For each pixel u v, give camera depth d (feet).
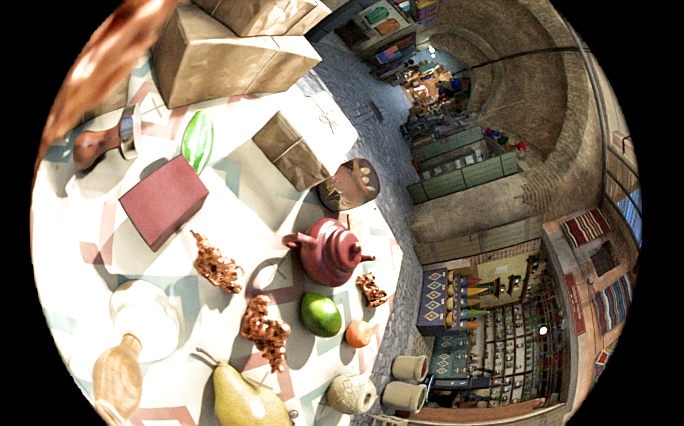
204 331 0.467
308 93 5.951
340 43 12.477
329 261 0.768
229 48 0.413
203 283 0.524
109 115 0.247
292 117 0.722
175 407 0.235
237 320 0.576
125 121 0.238
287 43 0.644
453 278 9.249
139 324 0.216
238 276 0.428
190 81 0.437
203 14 0.271
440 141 15.153
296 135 0.739
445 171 16.807
